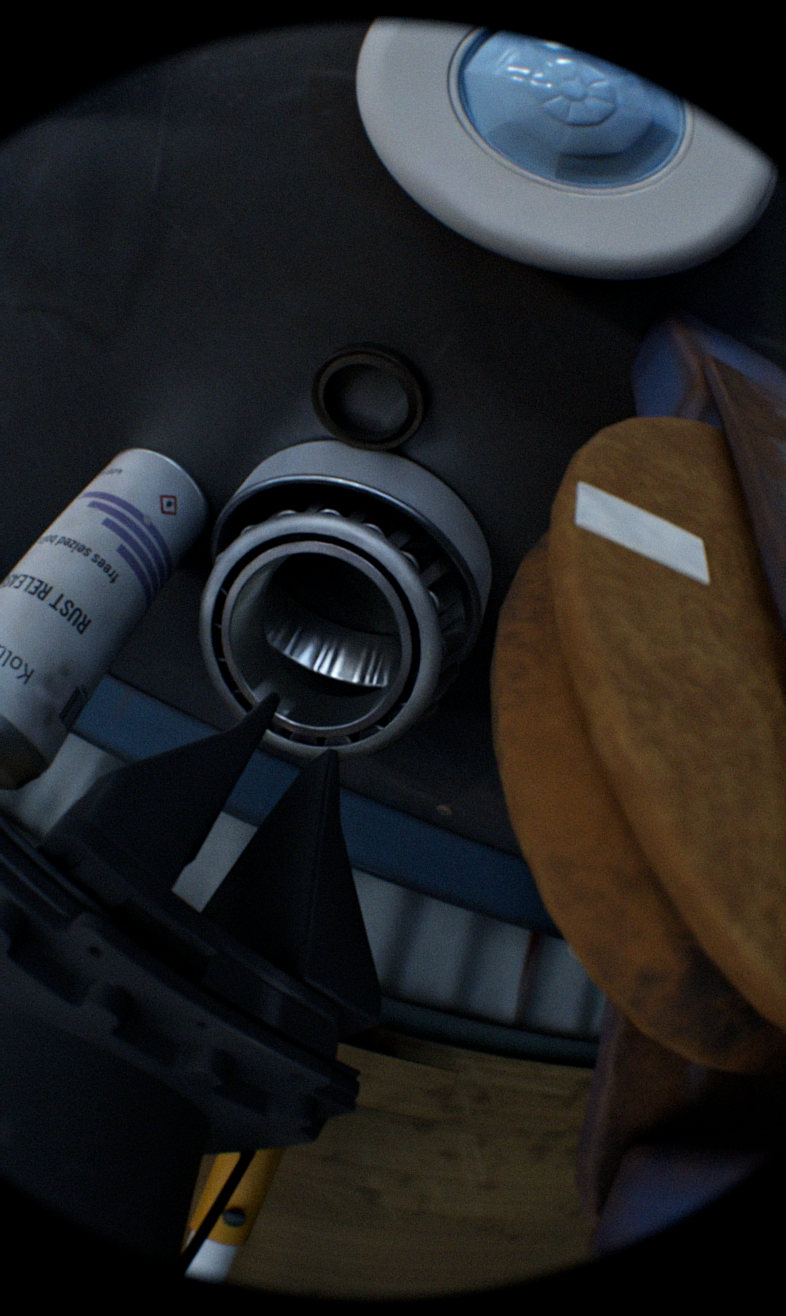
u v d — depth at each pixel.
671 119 0.069
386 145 0.099
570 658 0.054
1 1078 0.057
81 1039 0.071
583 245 0.106
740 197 0.077
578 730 0.063
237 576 0.241
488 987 0.498
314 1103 0.081
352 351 0.189
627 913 0.055
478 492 0.229
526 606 0.080
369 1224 0.268
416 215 0.147
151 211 0.159
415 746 0.395
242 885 0.136
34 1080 0.059
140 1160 0.059
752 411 0.080
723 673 0.053
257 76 0.109
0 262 0.182
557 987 0.513
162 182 0.148
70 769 0.481
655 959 0.052
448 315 0.174
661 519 0.065
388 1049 0.359
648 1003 0.051
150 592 0.251
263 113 0.122
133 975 0.070
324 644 0.315
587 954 0.056
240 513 0.256
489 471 0.220
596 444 0.073
